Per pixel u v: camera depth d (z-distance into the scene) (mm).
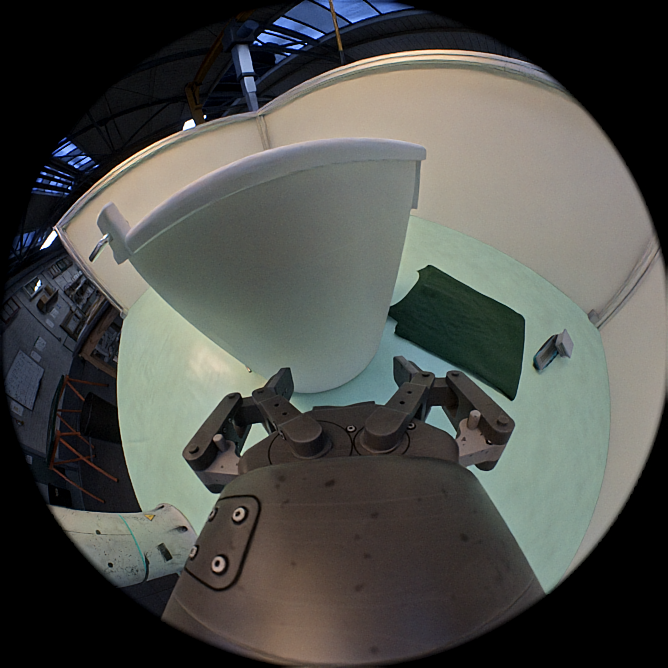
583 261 197
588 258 174
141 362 369
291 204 59
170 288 77
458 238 511
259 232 63
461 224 515
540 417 177
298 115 475
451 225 548
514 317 284
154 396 299
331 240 80
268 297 94
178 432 249
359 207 74
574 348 216
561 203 170
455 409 89
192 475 201
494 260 429
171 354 367
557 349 210
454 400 91
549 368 218
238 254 68
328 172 54
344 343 171
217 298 86
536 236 314
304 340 140
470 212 455
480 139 232
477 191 380
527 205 276
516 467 148
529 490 113
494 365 248
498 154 230
